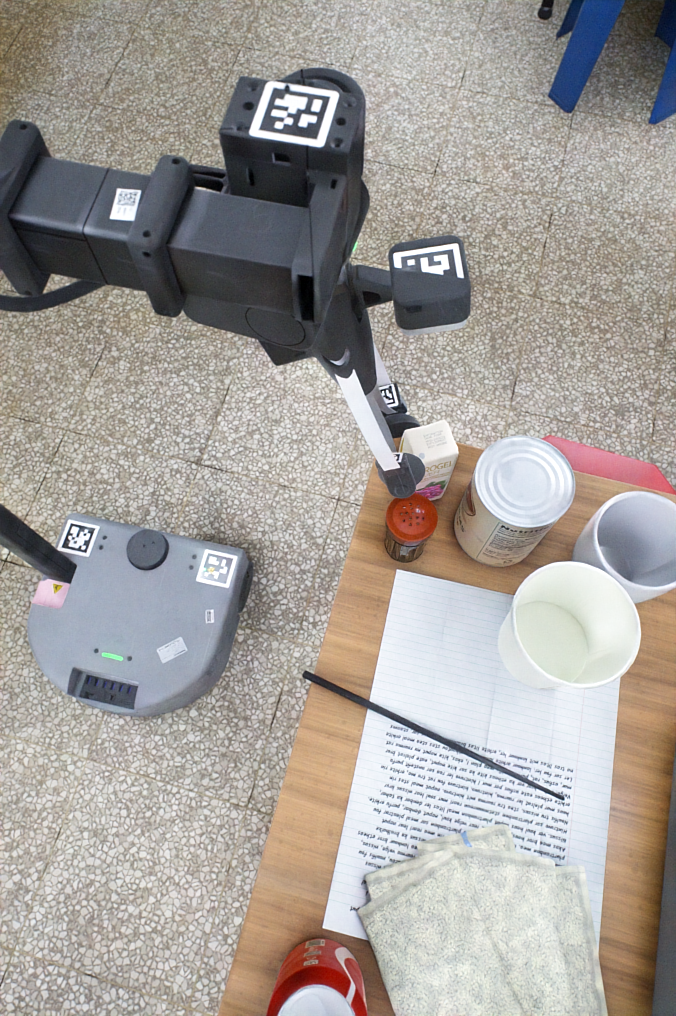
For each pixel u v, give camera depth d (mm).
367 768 595
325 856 572
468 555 663
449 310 427
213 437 1534
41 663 1202
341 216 290
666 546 602
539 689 618
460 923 526
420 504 596
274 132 279
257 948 550
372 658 629
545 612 633
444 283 424
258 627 1384
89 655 1206
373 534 671
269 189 301
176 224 281
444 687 619
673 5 1878
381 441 517
